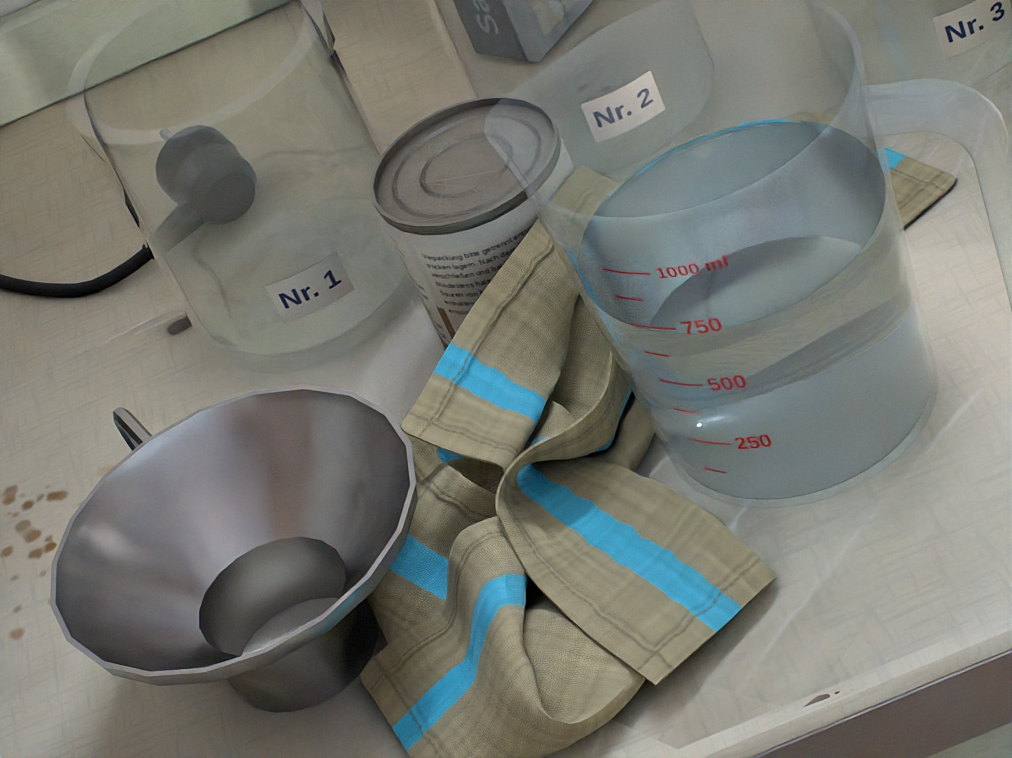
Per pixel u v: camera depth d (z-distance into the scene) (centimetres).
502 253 105.1
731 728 92.7
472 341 103.2
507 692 93.5
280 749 99.0
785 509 99.1
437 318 108.9
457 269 105.6
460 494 99.7
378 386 111.8
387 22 130.9
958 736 93.4
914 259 106.4
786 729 92.0
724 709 93.4
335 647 99.0
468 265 105.4
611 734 94.2
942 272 105.3
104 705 103.7
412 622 99.4
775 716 92.4
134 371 118.0
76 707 104.2
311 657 98.5
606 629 95.4
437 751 95.4
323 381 113.2
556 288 104.2
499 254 105.1
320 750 98.3
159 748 101.1
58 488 114.0
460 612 97.8
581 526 99.2
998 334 101.9
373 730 98.1
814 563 96.8
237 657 92.9
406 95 126.0
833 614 94.8
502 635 94.3
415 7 131.0
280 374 114.5
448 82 125.6
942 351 102.2
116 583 100.3
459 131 108.6
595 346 105.5
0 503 114.6
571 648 95.2
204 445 103.1
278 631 103.4
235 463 102.9
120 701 103.6
